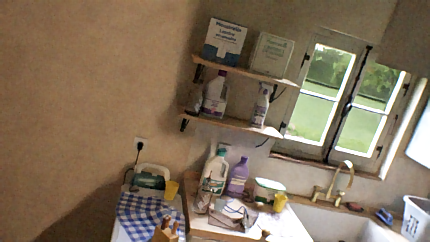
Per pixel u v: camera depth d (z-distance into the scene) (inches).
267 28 88.55
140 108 89.96
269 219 85.82
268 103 94.49
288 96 94.72
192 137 94.27
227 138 95.41
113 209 97.20
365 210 109.51
